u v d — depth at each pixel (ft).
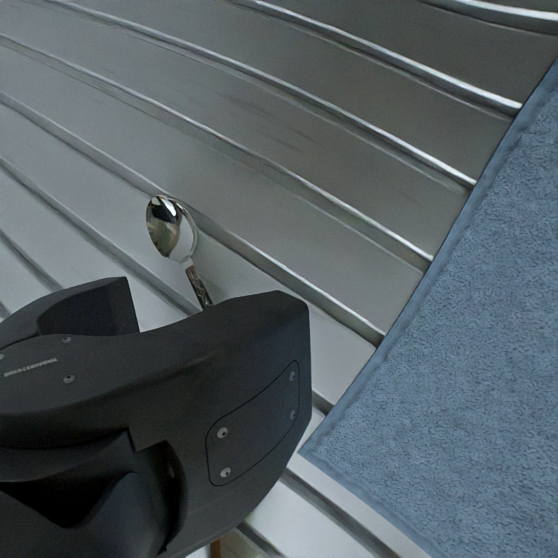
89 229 0.936
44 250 0.939
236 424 0.360
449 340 0.556
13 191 1.005
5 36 1.112
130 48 0.899
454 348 0.551
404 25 0.640
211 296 0.755
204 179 0.787
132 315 0.680
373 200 0.645
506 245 0.533
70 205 0.919
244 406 0.362
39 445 0.298
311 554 0.606
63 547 0.230
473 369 0.534
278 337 0.388
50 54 1.012
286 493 0.642
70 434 0.296
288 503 0.637
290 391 0.421
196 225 0.825
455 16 0.602
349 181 0.667
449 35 0.604
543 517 0.485
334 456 0.610
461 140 0.584
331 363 0.645
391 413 0.580
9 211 1.003
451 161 0.589
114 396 0.302
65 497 0.276
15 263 0.975
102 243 0.917
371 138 0.690
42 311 0.496
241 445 0.368
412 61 0.631
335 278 0.660
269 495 0.655
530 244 0.519
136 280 0.826
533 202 0.523
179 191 0.807
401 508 0.552
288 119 0.726
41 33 1.037
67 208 0.924
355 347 0.630
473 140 0.575
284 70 0.737
